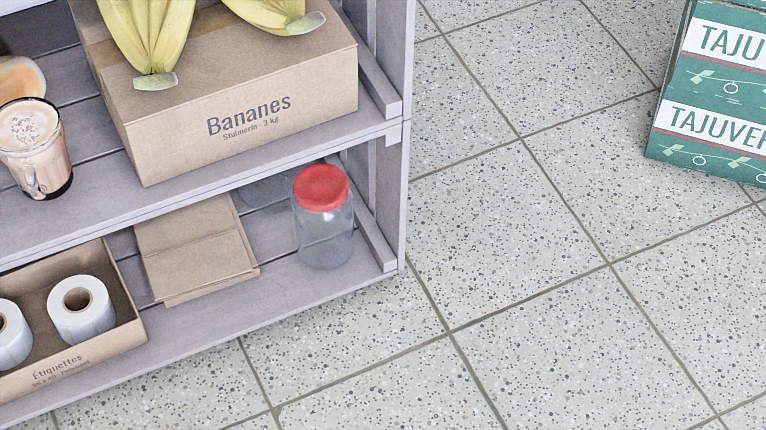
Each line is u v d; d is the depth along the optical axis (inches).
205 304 61.73
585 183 69.37
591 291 64.22
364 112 51.85
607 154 70.91
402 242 61.16
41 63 53.77
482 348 61.74
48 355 59.37
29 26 55.44
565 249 66.11
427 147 71.15
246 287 62.47
